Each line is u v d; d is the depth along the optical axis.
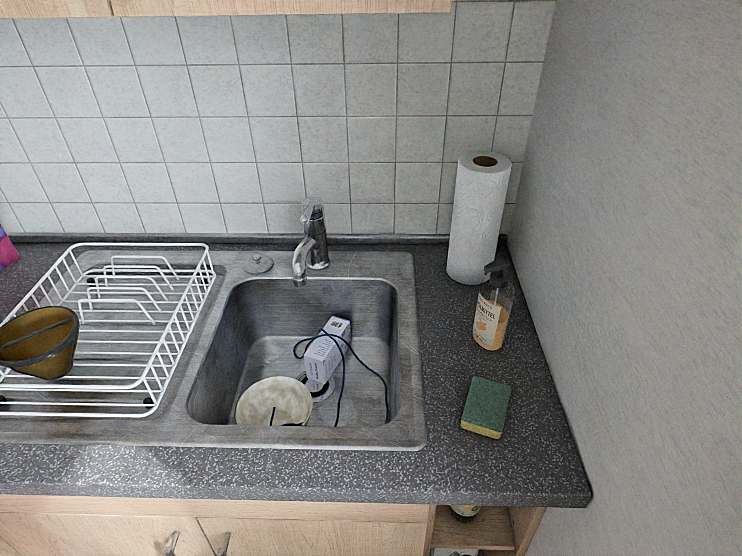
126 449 0.721
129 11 0.558
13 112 0.973
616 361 0.597
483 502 0.675
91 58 0.902
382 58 0.886
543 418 0.751
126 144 1.009
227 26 0.860
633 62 0.561
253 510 0.797
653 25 0.519
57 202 1.105
